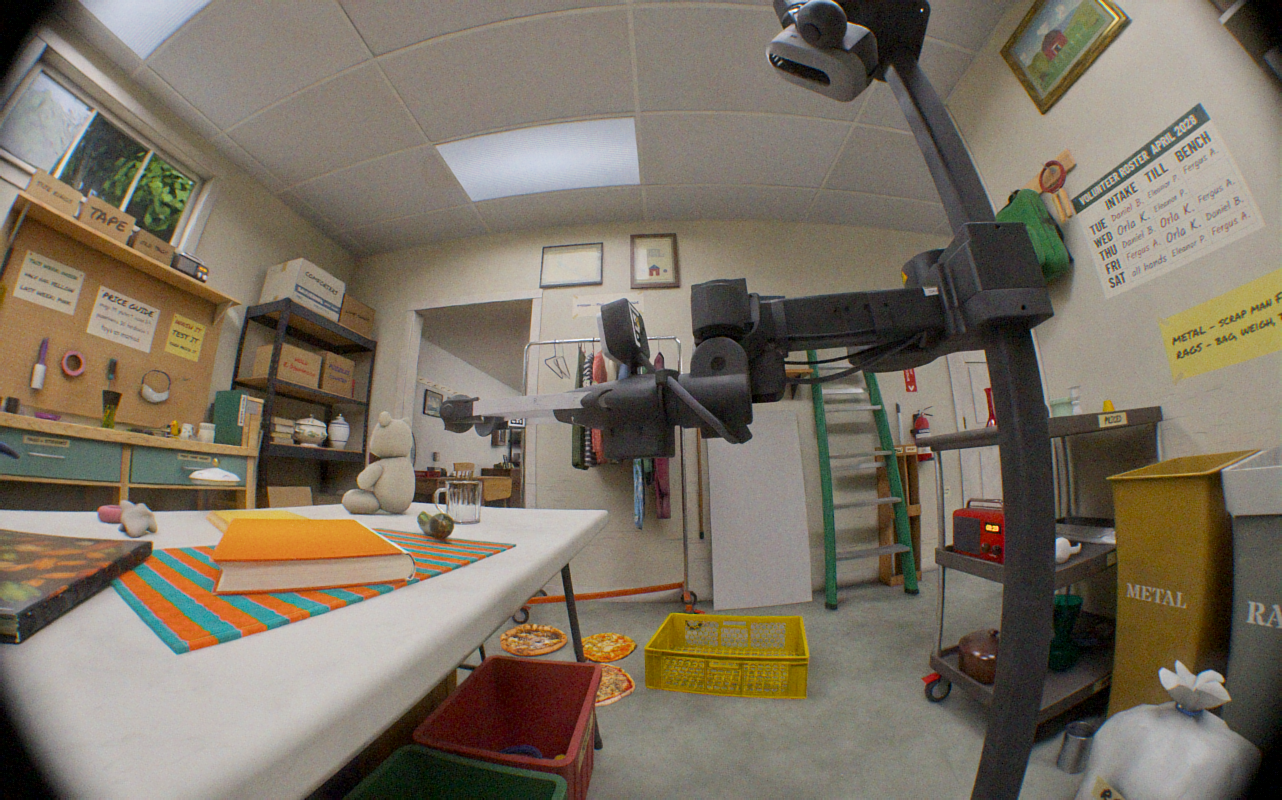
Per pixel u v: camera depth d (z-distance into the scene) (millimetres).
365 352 2647
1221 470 298
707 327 305
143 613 114
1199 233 454
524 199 2422
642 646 1608
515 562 446
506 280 2706
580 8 1159
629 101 1686
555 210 2574
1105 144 697
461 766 463
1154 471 566
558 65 1440
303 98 1261
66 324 636
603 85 1578
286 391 2033
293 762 86
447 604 280
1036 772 441
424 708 694
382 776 390
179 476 966
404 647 194
